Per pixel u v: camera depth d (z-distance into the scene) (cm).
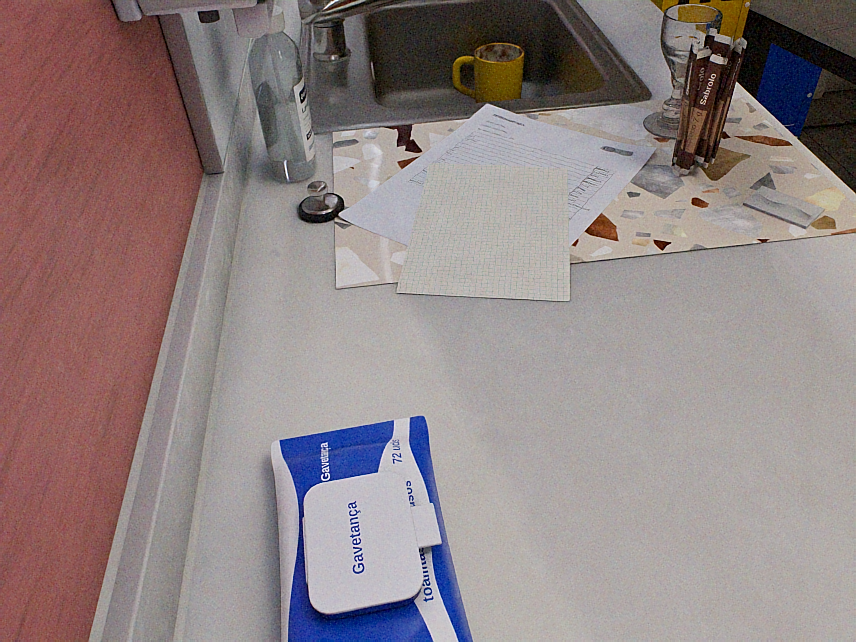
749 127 79.4
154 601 36.7
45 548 30.0
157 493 39.3
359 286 61.6
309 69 97.0
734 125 79.9
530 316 57.7
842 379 51.1
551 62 115.3
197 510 45.2
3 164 30.1
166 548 39.3
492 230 66.6
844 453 46.3
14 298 29.8
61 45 37.2
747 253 62.6
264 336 57.4
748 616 38.7
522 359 54.1
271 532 43.9
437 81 123.9
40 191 33.1
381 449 44.6
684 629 38.3
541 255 63.3
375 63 118.9
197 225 59.1
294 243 66.9
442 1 115.8
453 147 78.9
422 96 124.2
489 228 66.8
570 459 47.0
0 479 27.3
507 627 38.8
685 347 54.2
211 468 47.8
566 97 87.0
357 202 71.4
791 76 225.4
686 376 52.0
